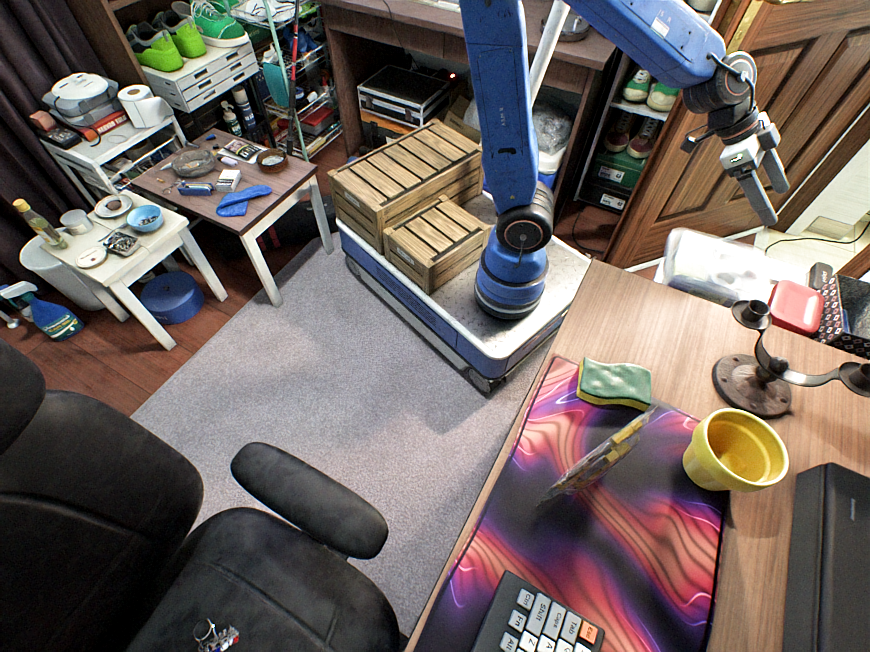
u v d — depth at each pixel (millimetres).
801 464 644
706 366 740
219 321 1668
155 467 666
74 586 588
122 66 1539
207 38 1626
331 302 1713
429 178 1442
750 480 577
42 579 545
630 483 626
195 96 1603
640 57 758
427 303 1373
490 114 869
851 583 500
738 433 606
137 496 641
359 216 1445
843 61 1286
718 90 748
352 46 1946
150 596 758
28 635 553
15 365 466
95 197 1697
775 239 1925
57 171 1551
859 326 847
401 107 1992
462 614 534
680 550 575
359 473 1329
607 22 719
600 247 1897
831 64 1282
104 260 1299
